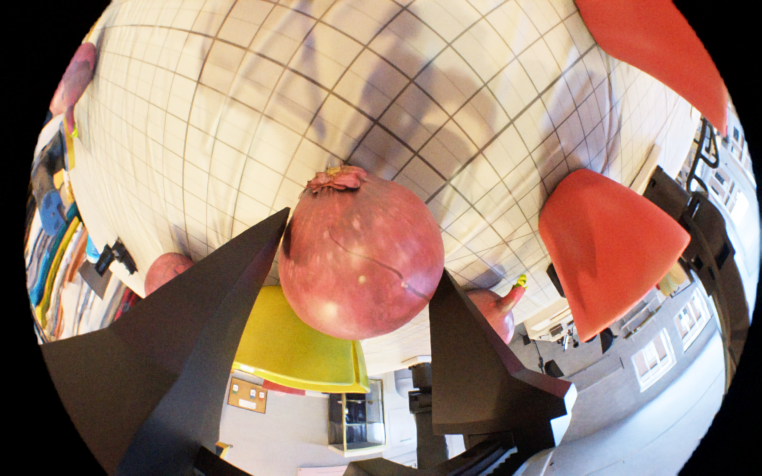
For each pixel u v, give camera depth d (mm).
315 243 51
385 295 52
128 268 103
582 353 3102
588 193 75
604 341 2150
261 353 85
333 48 51
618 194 56
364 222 52
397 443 1919
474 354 60
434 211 114
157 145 51
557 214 98
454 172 97
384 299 53
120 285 570
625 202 51
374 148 85
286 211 55
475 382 55
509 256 153
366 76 61
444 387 65
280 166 85
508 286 193
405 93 68
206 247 118
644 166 73
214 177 80
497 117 75
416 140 84
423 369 373
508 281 185
